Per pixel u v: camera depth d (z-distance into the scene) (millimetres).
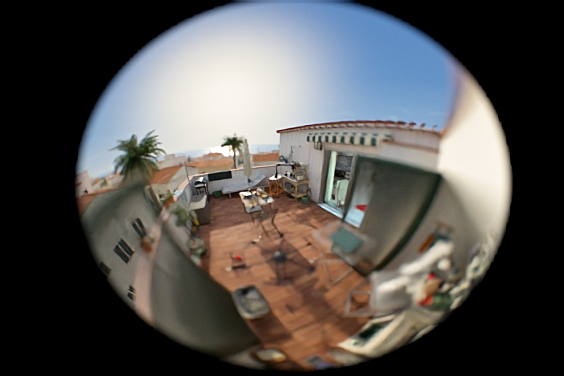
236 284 1294
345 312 771
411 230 878
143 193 384
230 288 1192
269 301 1075
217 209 3472
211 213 3218
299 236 2576
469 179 113
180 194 2208
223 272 1473
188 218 1525
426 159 868
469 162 117
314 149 3635
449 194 622
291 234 2638
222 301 651
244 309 848
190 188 3206
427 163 867
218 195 4255
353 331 437
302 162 4042
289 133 4570
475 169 83
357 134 2184
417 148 932
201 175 3910
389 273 762
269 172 5468
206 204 2943
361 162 1368
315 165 3760
